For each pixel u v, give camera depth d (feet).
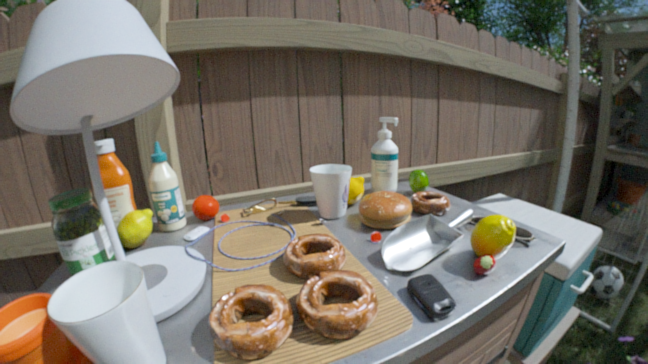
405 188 2.283
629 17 3.511
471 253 1.182
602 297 3.387
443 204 1.636
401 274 1.077
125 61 0.605
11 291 1.559
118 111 0.903
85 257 0.890
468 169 3.584
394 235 1.245
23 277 1.619
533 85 3.981
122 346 0.439
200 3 1.851
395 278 1.053
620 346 2.388
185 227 1.596
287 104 2.446
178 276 0.975
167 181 1.449
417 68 2.935
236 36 1.970
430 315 0.800
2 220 1.441
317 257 1.068
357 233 1.485
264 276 1.078
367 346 0.703
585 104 5.771
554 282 1.596
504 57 3.579
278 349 0.697
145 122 1.720
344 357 0.676
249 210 1.780
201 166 2.263
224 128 2.269
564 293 1.650
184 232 1.521
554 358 2.699
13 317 0.413
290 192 2.563
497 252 1.010
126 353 0.449
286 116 2.474
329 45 2.324
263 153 2.478
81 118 0.765
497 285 0.919
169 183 1.461
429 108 3.159
